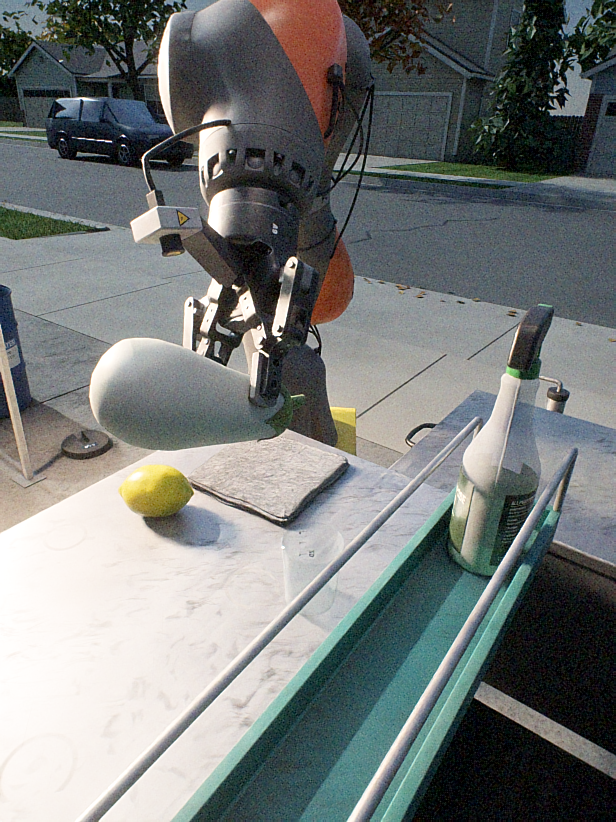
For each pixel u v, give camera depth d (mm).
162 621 638
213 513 814
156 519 797
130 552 735
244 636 624
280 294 408
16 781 482
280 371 416
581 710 942
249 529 785
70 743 512
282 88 441
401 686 536
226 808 434
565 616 897
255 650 403
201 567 716
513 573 677
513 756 901
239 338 474
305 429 1214
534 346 548
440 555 700
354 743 486
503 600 586
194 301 488
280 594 681
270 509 804
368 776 462
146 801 472
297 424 1205
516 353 554
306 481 864
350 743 486
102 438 2642
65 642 608
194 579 697
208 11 457
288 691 484
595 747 1454
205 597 672
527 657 969
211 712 544
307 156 453
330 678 540
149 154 405
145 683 569
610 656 876
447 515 729
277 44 441
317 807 440
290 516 796
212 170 453
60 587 677
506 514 625
